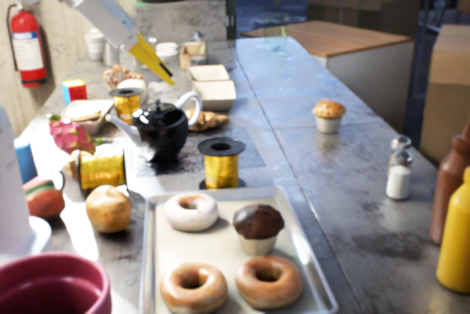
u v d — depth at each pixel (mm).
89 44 1952
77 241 811
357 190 921
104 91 1580
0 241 643
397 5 4742
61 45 2867
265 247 729
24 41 2681
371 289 671
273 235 711
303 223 828
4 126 605
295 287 634
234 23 2197
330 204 880
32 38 2692
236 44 2122
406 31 4957
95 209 794
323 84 1537
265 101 1414
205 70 1638
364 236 785
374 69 2652
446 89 2270
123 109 1264
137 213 884
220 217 849
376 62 2641
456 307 631
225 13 2163
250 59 1870
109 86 1514
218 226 824
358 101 1377
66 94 1470
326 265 723
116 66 1510
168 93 1527
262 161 1054
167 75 828
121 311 655
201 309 620
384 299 652
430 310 629
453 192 709
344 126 1213
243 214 730
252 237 709
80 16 2806
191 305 617
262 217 715
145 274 689
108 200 795
